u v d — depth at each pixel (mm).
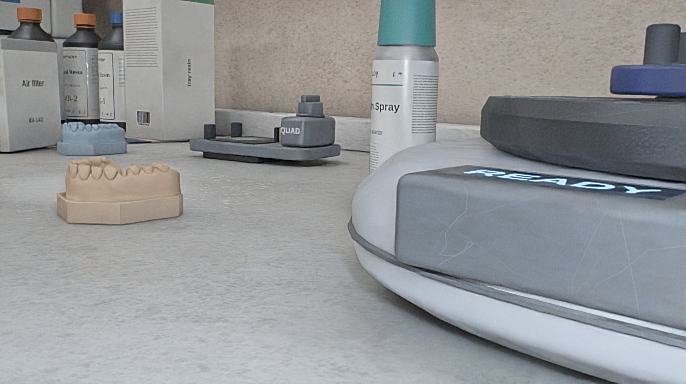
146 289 265
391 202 221
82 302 248
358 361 201
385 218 218
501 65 745
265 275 288
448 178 186
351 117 875
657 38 268
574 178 189
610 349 161
